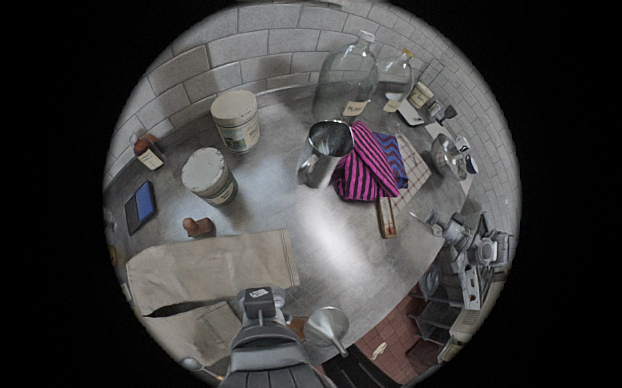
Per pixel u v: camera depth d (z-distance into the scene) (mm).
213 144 366
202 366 148
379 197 400
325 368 461
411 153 506
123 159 207
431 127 650
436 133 646
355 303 316
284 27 219
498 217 544
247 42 218
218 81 275
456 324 585
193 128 336
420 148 548
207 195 242
